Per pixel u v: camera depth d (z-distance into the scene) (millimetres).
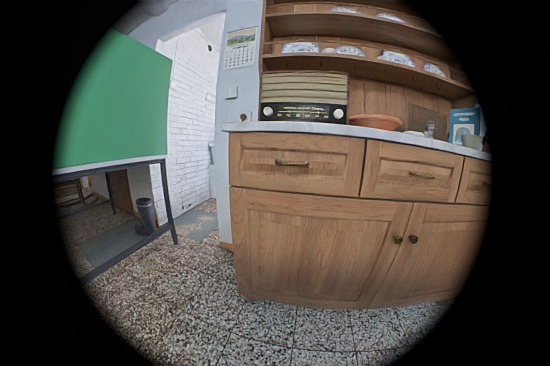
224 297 705
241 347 434
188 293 682
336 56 547
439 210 369
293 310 647
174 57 1201
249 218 546
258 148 481
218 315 584
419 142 342
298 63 657
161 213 1374
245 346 441
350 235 468
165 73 797
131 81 575
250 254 583
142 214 1051
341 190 446
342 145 420
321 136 429
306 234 503
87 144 416
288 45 726
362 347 391
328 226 482
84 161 410
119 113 558
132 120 650
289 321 581
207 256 1041
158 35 914
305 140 442
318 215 479
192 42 1368
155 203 1296
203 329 490
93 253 700
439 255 391
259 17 735
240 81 867
